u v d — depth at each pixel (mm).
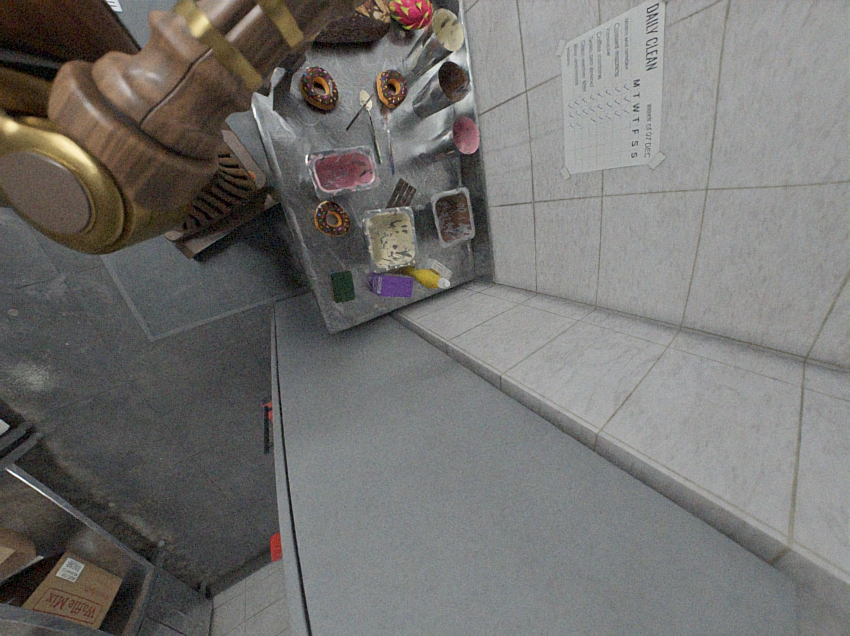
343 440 458
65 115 134
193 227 1007
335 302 790
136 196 177
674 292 519
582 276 695
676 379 411
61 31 141
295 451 450
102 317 1056
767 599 181
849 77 261
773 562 206
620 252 589
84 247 179
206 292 1276
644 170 488
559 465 344
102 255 1010
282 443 476
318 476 396
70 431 1059
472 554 268
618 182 538
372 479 378
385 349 744
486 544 275
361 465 404
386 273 831
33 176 145
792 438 272
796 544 193
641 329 565
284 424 521
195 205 811
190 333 1277
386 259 811
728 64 330
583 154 577
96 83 137
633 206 531
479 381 544
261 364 1510
